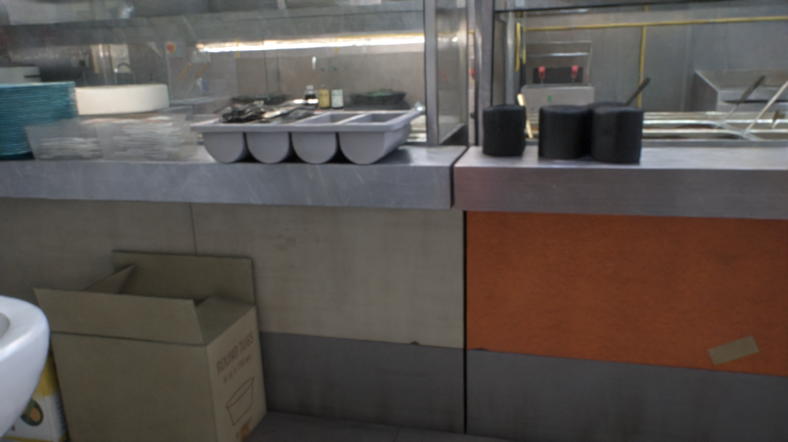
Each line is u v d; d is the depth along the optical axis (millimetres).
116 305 1618
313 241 1786
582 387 1689
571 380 1692
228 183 1569
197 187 1596
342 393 1893
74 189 1696
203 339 1599
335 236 1764
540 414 1742
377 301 1784
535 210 1388
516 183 1383
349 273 1784
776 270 1489
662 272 1558
